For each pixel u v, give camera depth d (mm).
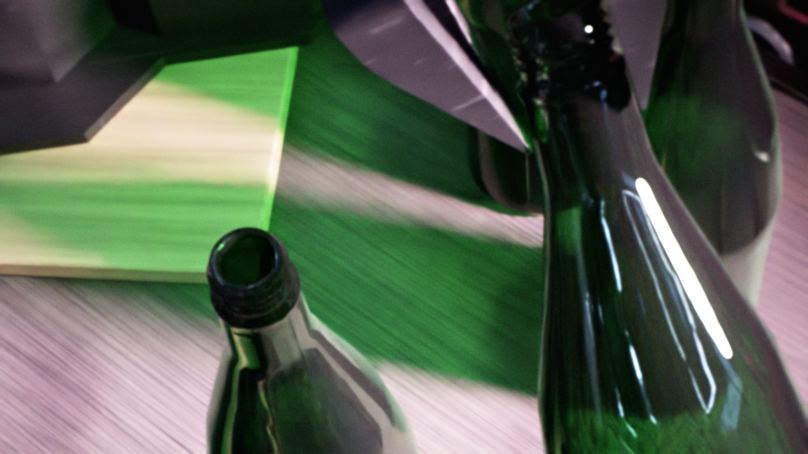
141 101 929
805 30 922
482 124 429
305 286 878
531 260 866
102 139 921
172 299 885
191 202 893
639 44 409
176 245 882
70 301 893
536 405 828
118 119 926
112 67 932
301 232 894
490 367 841
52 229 898
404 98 925
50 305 894
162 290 889
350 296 871
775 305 835
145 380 865
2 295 901
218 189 895
